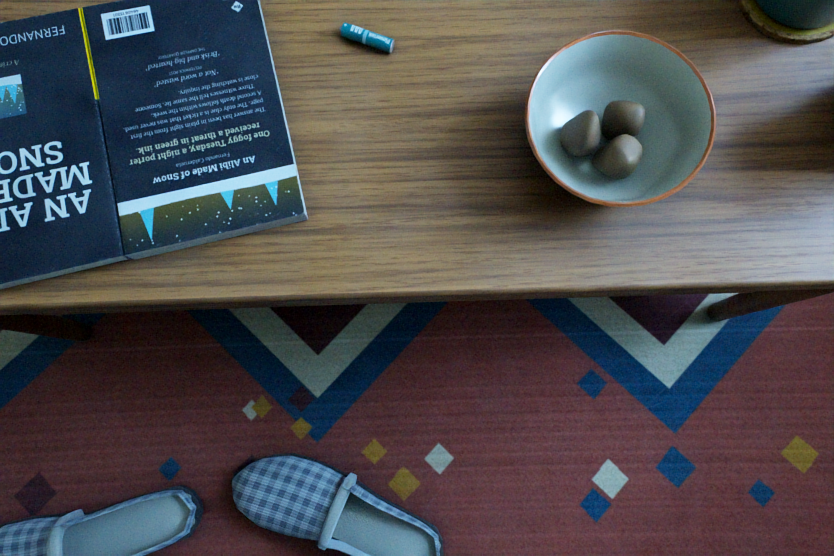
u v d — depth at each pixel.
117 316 0.899
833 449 0.850
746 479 0.843
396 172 0.467
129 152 0.457
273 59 0.488
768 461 0.847
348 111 0.478
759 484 0.841
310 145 0.473
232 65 0.471
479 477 0.846
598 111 0.468
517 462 0.850
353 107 0.479
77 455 0.860
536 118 0.444
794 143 0.467
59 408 0.874
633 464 0.848
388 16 0.494
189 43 0.475
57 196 0.452
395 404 0.868
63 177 0.455
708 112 0.421
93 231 0.446
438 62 0.485
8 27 0.480
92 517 0.792
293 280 0.451
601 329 0.886
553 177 0.411
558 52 0.430
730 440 0.853
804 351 0.876
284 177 0.452
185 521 0.827
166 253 0.457
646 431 0.856
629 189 0.444
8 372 0.885
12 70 0.473
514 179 0.465
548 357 0.878
